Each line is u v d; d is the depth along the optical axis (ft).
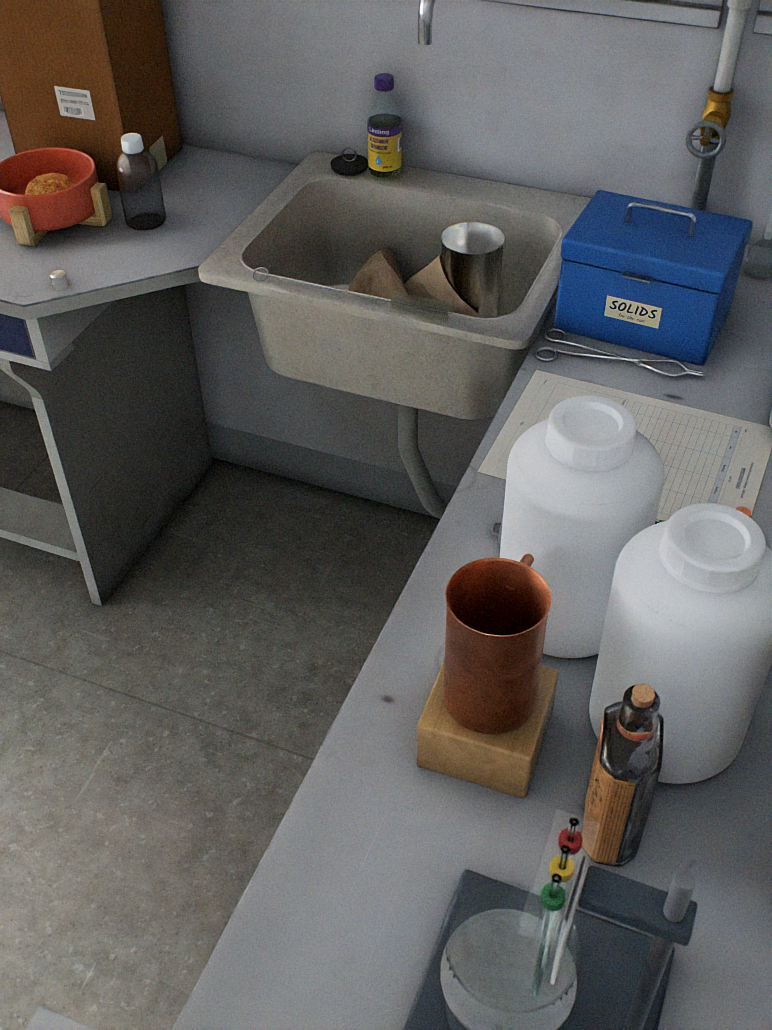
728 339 4.700
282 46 5.575
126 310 6.282
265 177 5.840
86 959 5.260
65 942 5.323
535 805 3.102
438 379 5.086
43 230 5.347
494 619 3.089
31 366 5.593
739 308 4.867
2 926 5.388
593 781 2.822
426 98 5.457
